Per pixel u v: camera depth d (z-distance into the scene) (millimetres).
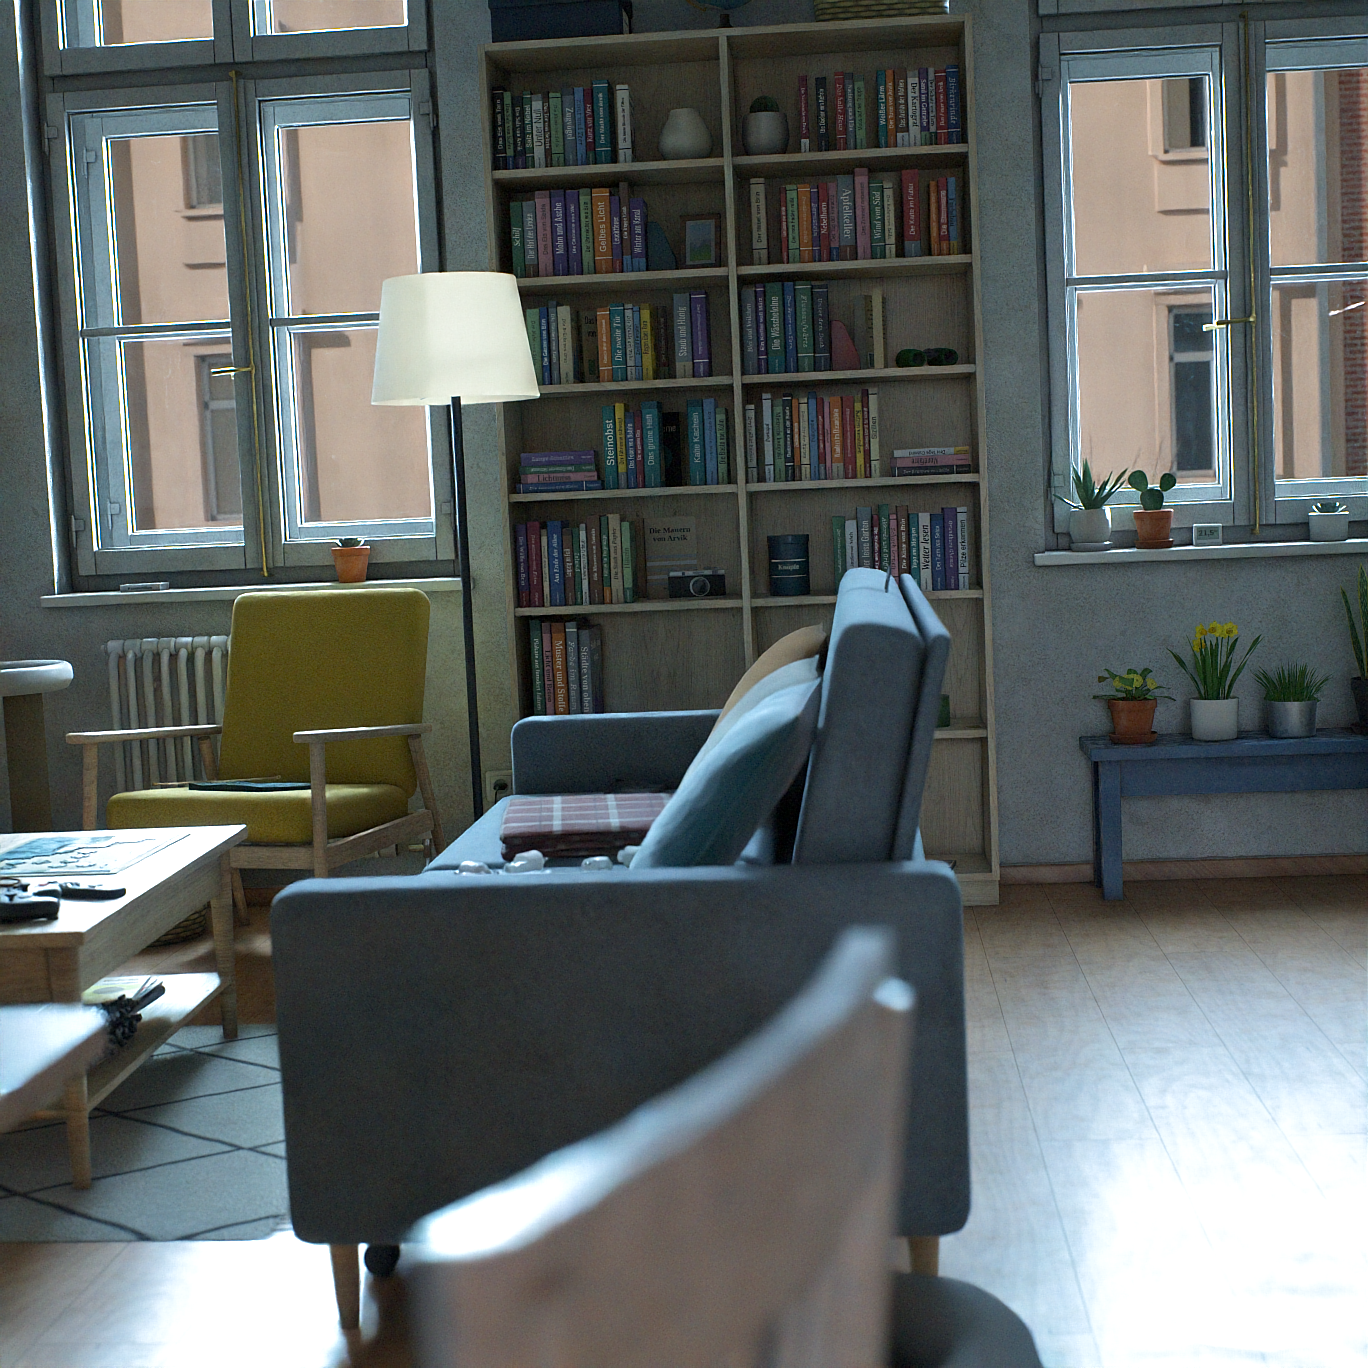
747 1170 666
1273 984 4232
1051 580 5326
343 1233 2610
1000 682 5362
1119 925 4849
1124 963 4473
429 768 5502
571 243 5069
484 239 5353
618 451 5112
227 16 5425
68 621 5540
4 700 5261
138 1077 3896
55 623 5543
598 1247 583
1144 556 5262
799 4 5233
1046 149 5335
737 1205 659
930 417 5280
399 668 4993
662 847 2735
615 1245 591
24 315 5467
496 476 5411
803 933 2523
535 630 5155
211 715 5478
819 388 5294
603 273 5065
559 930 2546
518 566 5161
